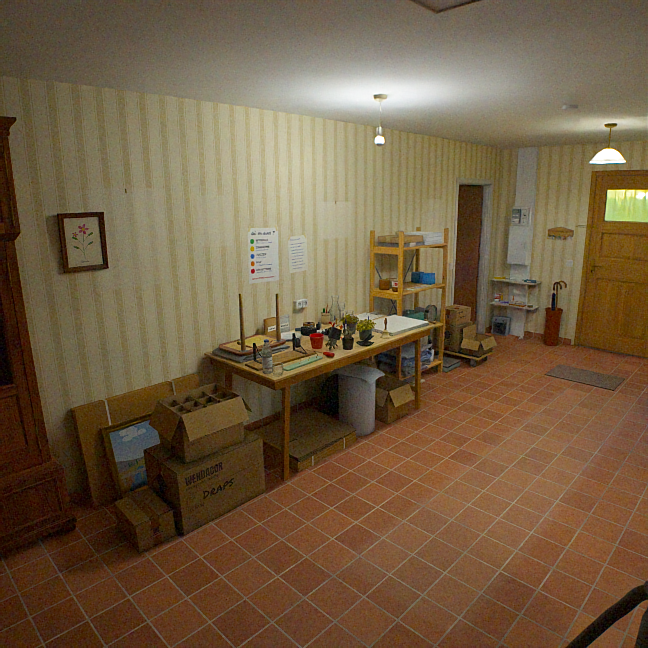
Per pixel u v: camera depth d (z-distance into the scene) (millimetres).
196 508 2710
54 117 2546
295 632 2049
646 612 953
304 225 3996
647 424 3907
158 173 3030
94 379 2951
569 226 5910
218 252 3448
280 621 2107
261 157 3575
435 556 2499
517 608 2144
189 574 2388
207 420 2694
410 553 2526
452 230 5683
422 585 2304
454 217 5669
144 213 3009
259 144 3543
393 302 5066
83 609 2154
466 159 5660
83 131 2666
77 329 2830
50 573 2371
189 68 2382
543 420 4041
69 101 2585
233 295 3603
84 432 2865
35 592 2243
